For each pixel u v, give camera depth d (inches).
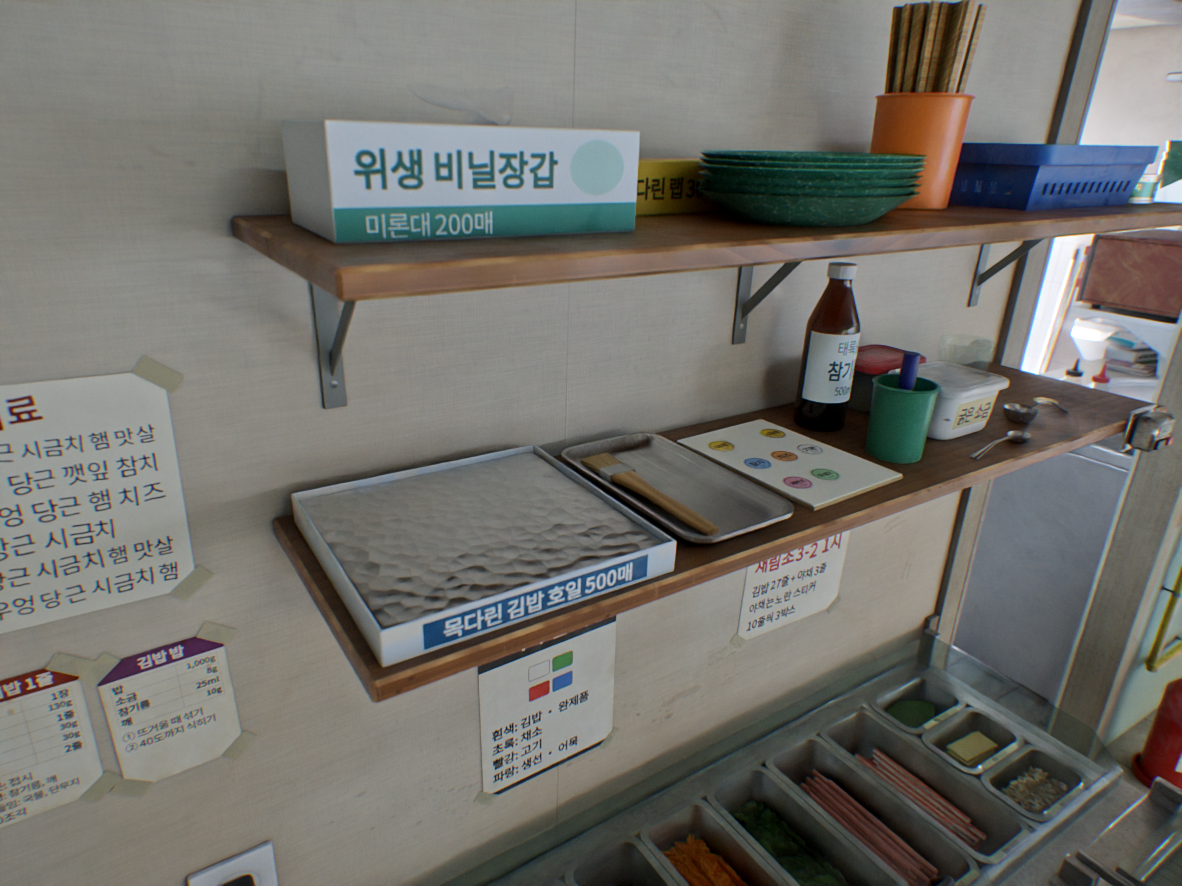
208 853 32.71
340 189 19.62
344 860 36.93
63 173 22.63
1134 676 98.29
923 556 58.57
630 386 37.10
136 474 26.26
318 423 29.19
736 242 22.89
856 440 38.69
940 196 34.85
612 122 31.91
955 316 50.38
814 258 24.88
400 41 26.43
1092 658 93.70
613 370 36.20
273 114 25.05
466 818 40.57
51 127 22.15
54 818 28.67
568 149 22.50
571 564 24.97
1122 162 37.82
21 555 25.20
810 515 30.83
